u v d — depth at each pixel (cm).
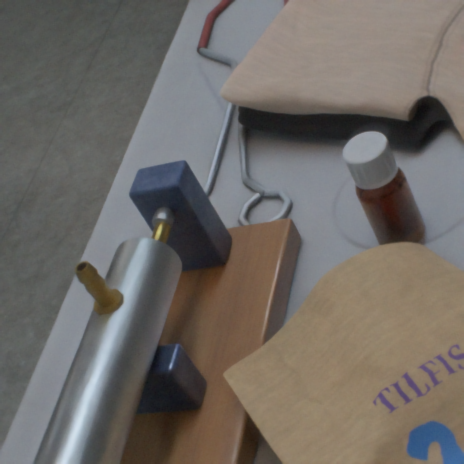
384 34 56.6
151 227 48.1
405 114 51.0
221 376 43.9
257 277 47.7
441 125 52.8
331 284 41.9
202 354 45.4
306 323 42.1
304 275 48.8
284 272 47.9
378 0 59.5
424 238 47.2
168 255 43.8
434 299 41.1
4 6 309.8
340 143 55.3
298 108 55.0
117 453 37.7
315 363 40.9
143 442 43.0
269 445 42.1
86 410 37.6
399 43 55.2
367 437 36.9
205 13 73.6
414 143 51.5
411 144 51.6
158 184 46.3
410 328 40.0
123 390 38.8
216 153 58.7
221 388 43.4
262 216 53.5
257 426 40.1
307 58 58.0
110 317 40.8
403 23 56.6
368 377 38.9
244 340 44.9
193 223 47.3
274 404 40.5
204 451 41.2
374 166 43.7
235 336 45.4
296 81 55.7
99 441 37.0
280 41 59.5
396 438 36.9
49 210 213.0
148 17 261.4
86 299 54.6
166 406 43.2
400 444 36.8
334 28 59.3
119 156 217.1
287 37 59.7
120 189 61.2
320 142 56.1
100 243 57.9
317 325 41.7
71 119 238.5
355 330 40.3
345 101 52.9
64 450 36.4
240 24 70.1
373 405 38.0
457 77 52.8
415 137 51.5
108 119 231.0
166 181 46.2
